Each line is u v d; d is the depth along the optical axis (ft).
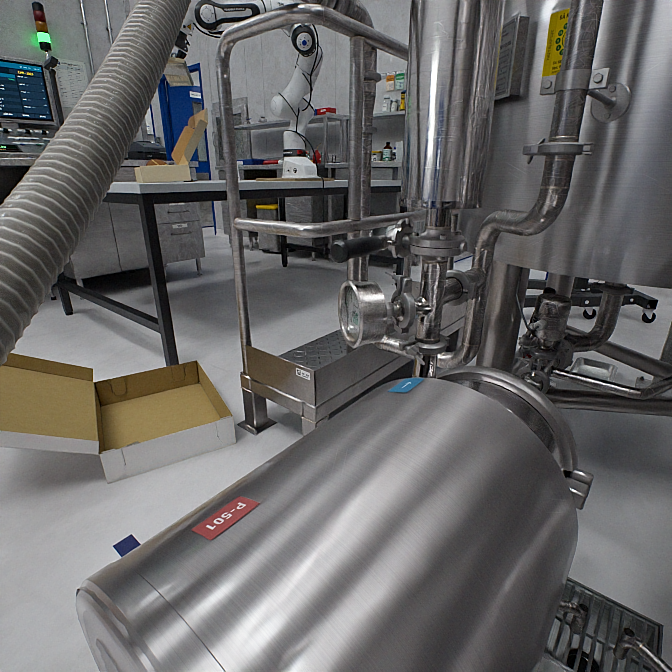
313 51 5.877
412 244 1.937
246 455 3.959
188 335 6.962
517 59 2.467
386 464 1.203
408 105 1.717
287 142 6.697
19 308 0.891
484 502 1.180
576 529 1.484
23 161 7.415
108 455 3.483
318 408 3.609
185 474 3.698
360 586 0.878
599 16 1.572
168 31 1.642
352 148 3.220
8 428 3.258
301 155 6.738
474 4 1.460
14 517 3.194
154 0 1.634
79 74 9.621
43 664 2.204
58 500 3.376
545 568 1.207
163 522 3.175
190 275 11.226
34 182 1.036
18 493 3.443
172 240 10.224
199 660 0.704
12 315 0.870
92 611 0.859
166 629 0.748
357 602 0.850
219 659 0.713
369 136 3.534
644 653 2.027
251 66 14.609
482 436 1.394
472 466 1.267
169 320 5.316
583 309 8.375
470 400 1.561
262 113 14.940
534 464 1.405
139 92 1.415
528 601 1.094
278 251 14.204
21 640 2.320
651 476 3.651
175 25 1.709
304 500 1.067
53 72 5.469
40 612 2.481
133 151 10.792
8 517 3.192
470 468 1.257
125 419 4.531
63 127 1.192
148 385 5.006
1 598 2.558
